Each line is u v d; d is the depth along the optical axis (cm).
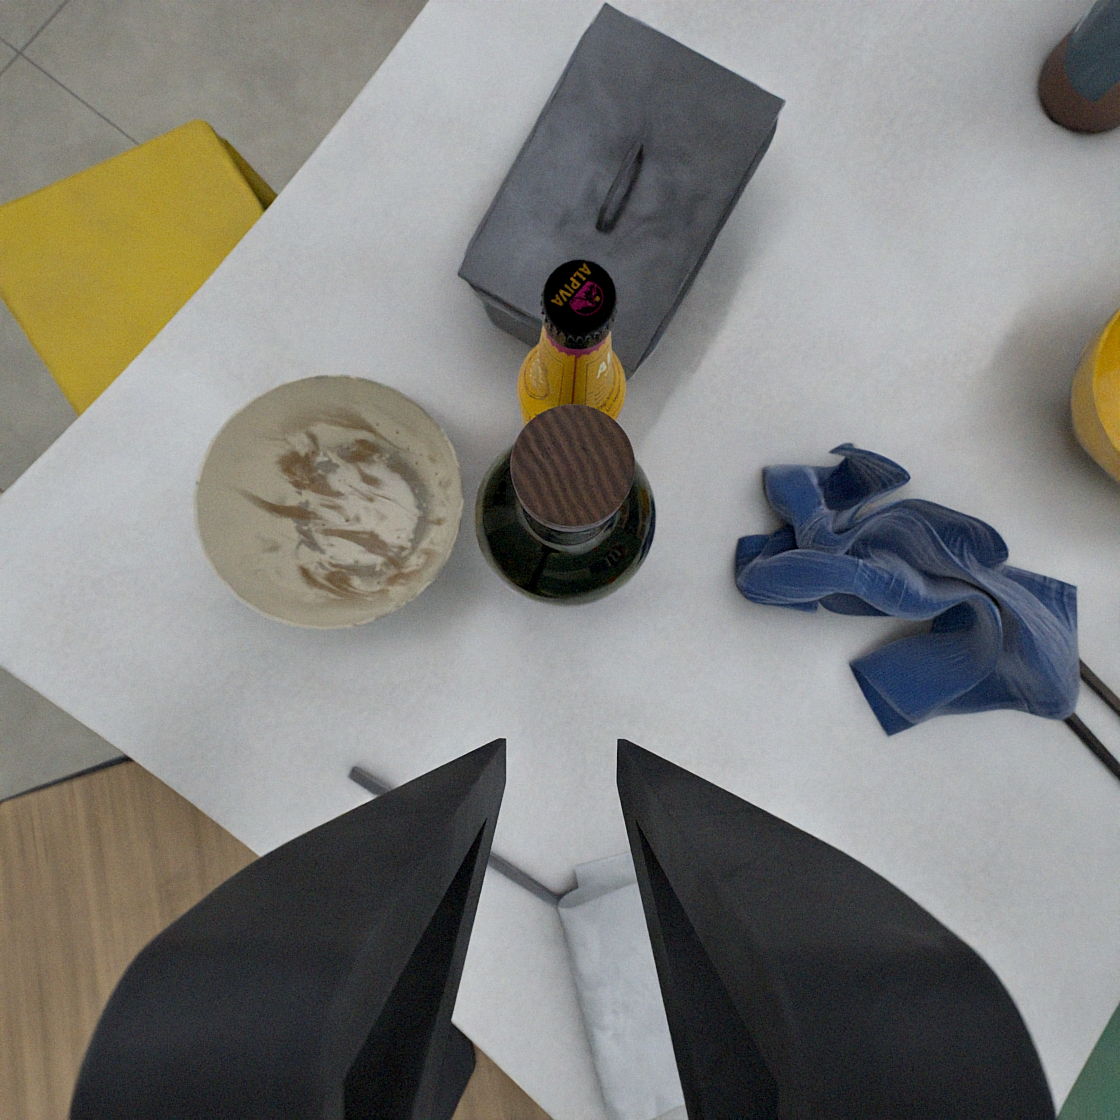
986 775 43.9
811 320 47.2
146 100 128.1
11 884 54.5
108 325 77.0
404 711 44.1
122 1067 6.1
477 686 44.3
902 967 6.4
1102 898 43.2
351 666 44.4
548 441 17.2
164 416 46.2
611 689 44.3
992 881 43.3
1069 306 47.3
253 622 44.7
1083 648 44.8
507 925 42.8
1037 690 41.2
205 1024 6.1
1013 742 44.1
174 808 55.0
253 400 39.7
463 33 49.3
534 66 49.1
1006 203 48.1
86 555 45.2
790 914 7.1
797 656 44.6
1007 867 43.4
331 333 47.0
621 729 44.0
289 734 44.0
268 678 44.3
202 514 39.3
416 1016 9.5
